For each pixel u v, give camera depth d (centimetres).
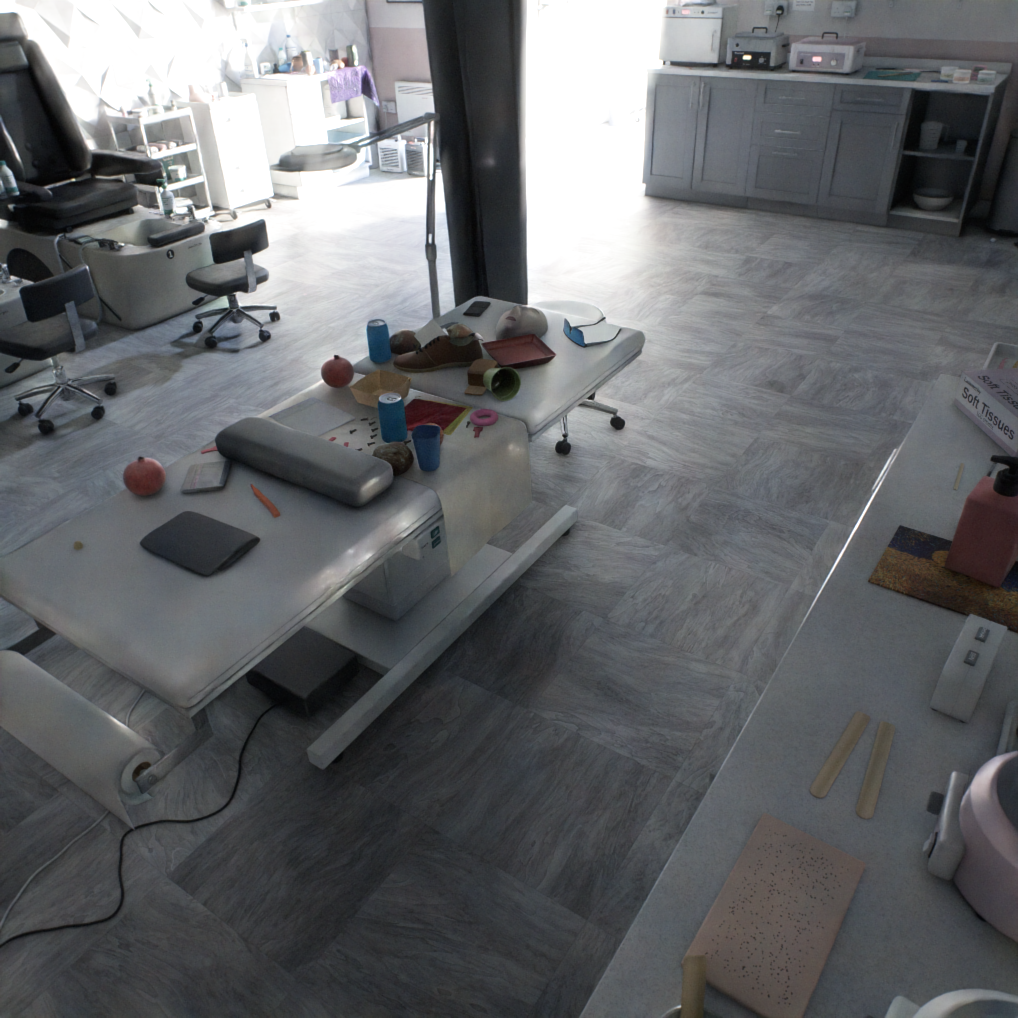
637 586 263.5
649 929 81.9
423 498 197.1
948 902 82.8
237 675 162.0
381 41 734.7
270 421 214.4
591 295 470.6
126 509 197.1
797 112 545.0
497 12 297.7
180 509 196.3
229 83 639.6
